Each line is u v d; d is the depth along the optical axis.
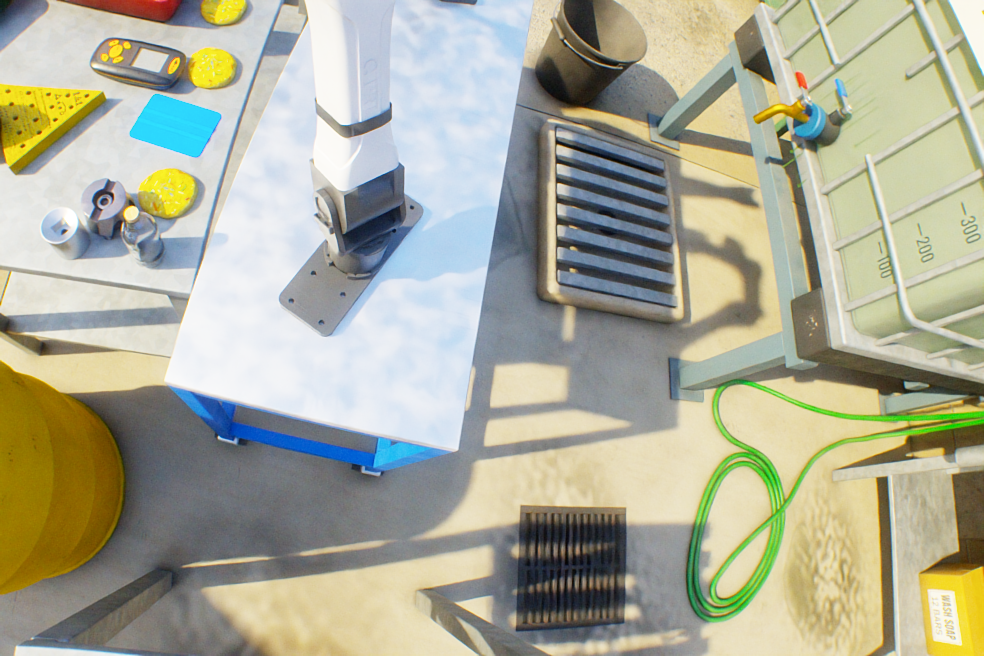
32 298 0.864
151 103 0.610
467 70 0.761
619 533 1.370
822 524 1.634
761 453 1.588
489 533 1.248
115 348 0.908
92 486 0.800
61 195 0.542
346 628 1.077
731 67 1.469
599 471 1.392
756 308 1.766
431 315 0.639
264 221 0.596
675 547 1.411
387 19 0.369
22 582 0.691
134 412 1.038
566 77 1.590
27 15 0.574
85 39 0.597
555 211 1.480
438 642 1.135
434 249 0.663
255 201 0.598
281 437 0.956
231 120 0.646
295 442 0.963
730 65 1.471
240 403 0.547
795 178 2.080
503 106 0.765
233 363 0.544
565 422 1.395
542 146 1.575
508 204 1.514
